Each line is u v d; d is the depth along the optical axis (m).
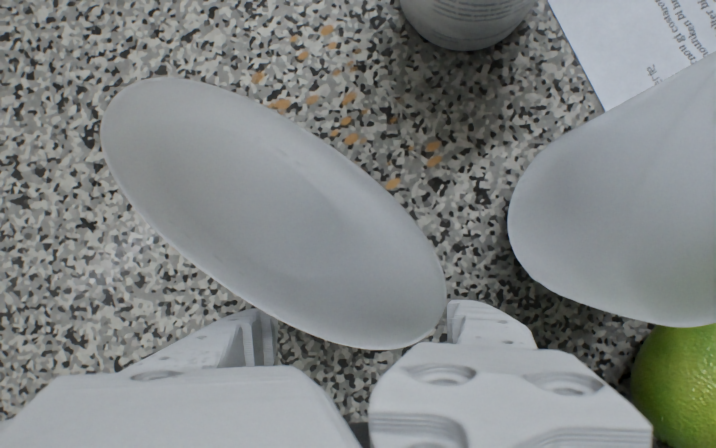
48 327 0.241
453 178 0.239
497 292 0.235
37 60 0.251
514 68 0.242
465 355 0.058
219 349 0.096
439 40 0.235
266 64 0.246
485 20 0.208
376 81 0.244
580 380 0.051
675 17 0.240
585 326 0.233
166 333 0.239
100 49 0.250
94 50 0.250
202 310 0.239
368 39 0.245
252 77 0.246
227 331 0.105
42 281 0.243
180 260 0.241
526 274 0.235
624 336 0.232
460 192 0.239
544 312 0.234
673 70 0.239
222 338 0.101
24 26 0.252
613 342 0.232
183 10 0.250
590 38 0.241
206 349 0.096
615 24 0.241
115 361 0.239
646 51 0.240
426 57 0.244
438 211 0.239
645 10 0.241
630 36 0.240
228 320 0.112
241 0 0.249
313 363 0.236
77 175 0.246
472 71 0.243
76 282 0.242
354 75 0.244
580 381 0.051
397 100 0.243
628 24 0.241
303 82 0.245
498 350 0.062
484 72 0.242
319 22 0.247
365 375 0.235
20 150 0.248
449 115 0.241
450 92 0.242
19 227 0.245
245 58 0.247
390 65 0.244
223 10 0.249
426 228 0.238
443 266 0.237
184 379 0.053
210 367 0.089
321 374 0.235
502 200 0.238
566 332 0.233
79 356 0.240
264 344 0.120
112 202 0.244
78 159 0.246
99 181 0.245
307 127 0.244
